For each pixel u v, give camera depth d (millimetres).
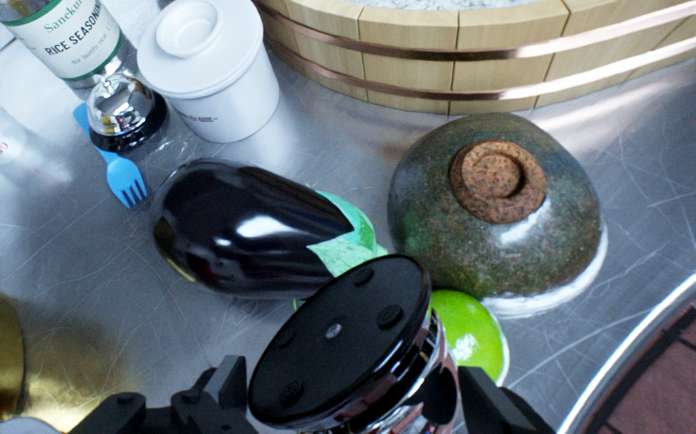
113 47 499
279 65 437
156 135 445
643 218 274
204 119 379
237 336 320
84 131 474
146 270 372
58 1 429
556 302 253
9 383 340
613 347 250
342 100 392
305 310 207
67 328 369
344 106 388
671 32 277
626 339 251
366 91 371
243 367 164
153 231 292
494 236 240
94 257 396
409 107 360
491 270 242
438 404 140
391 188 312
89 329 362
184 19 372
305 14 335
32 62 586
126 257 385
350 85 376
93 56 483
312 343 174
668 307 255
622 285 261
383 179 343
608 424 845
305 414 135
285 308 319
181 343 331
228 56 341
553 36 266
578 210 238
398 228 292
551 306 256
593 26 260
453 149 274
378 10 300
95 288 380
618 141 298
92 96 433
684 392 850
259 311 324
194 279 284
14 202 465
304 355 171
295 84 419
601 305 259
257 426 285
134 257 382
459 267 253
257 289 274
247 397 171
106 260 391
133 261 381
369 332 151
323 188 356
